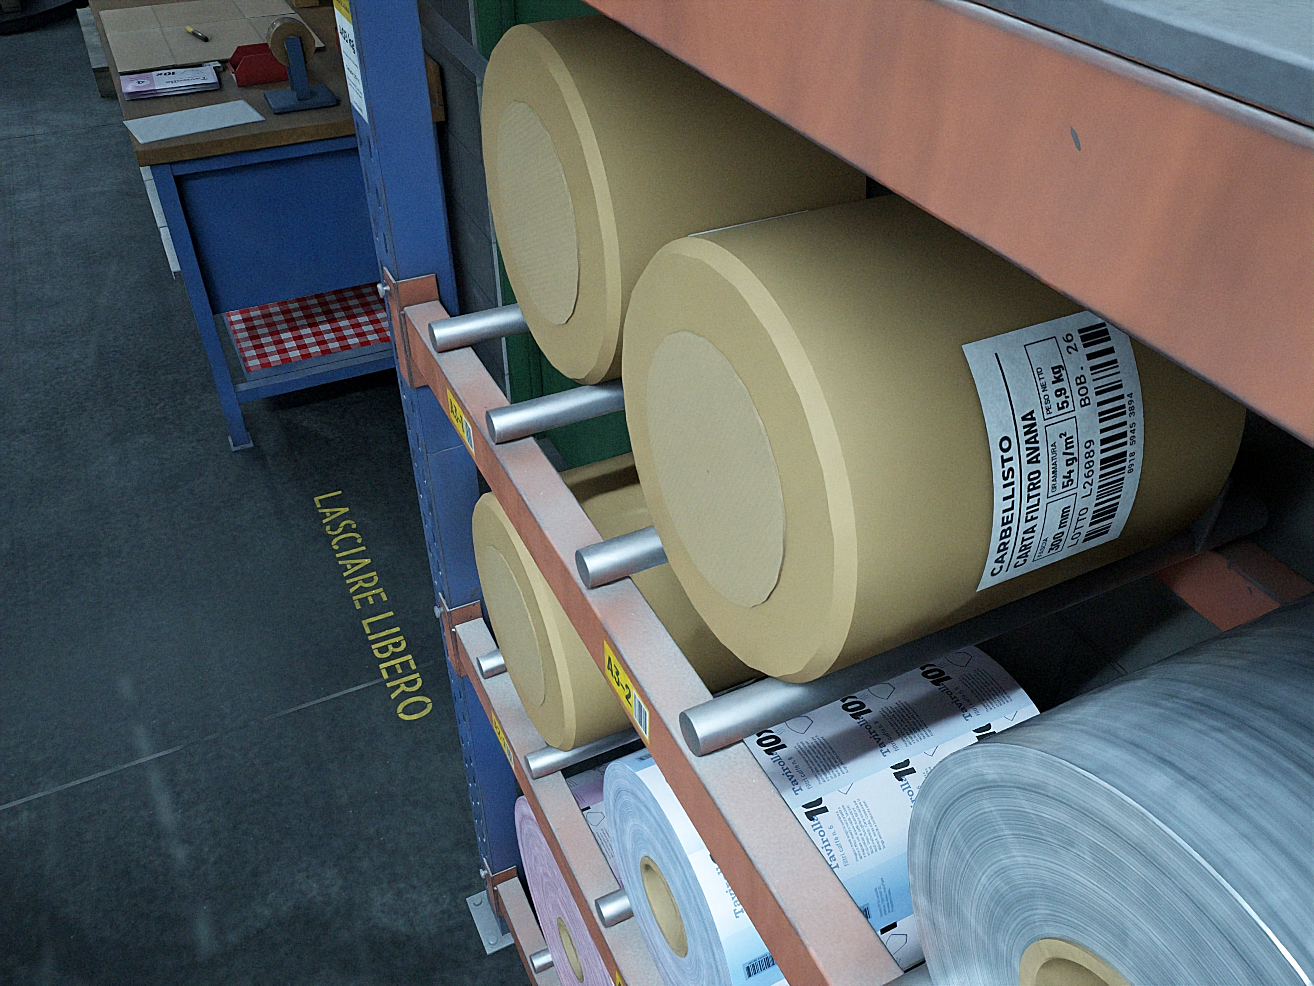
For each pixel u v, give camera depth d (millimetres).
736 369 596
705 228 833
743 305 570
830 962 571
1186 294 246
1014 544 603
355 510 2863
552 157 847
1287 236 220
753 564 643
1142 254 254
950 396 563
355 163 2810
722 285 585
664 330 672
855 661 636
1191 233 240
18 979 1859
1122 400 603
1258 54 216
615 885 1128
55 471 2983
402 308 1123
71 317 3653
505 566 1152
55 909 1961
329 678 2402
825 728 951
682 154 812
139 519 2825
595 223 811
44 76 5626
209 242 2758
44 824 2101
